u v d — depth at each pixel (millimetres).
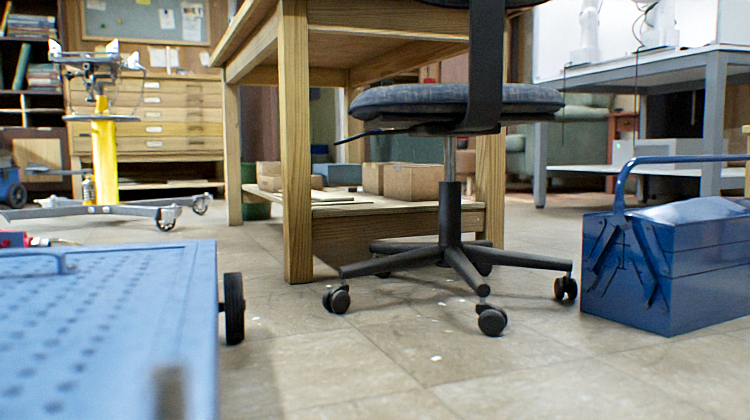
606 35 3273
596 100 4056
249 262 1740
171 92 3757
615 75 2568
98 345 484
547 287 1388
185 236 2288
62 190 3928
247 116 4406
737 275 1103
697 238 1024
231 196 2576
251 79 2569
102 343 489
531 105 1090
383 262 1222
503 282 1445
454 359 921
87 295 655
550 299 1278
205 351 452
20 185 3445
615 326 1080
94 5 4135
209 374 405
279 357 938
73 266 771
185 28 4378
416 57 2038
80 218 2955
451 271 1581
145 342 490
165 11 4293
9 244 963
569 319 1128
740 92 3061
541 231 2316
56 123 4112
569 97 4528
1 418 352
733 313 1108
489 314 1023
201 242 992
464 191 4458
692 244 1018
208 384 388
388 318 1148
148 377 251
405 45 2120
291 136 1404
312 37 1956
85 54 2481
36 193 3878
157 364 265
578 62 2797
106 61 2490
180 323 530
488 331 1026
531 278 1485
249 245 2053
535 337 1023
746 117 3038
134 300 629
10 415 356
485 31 991
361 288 1399
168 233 2377
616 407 744
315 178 2116
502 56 1000
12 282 723
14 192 3401
